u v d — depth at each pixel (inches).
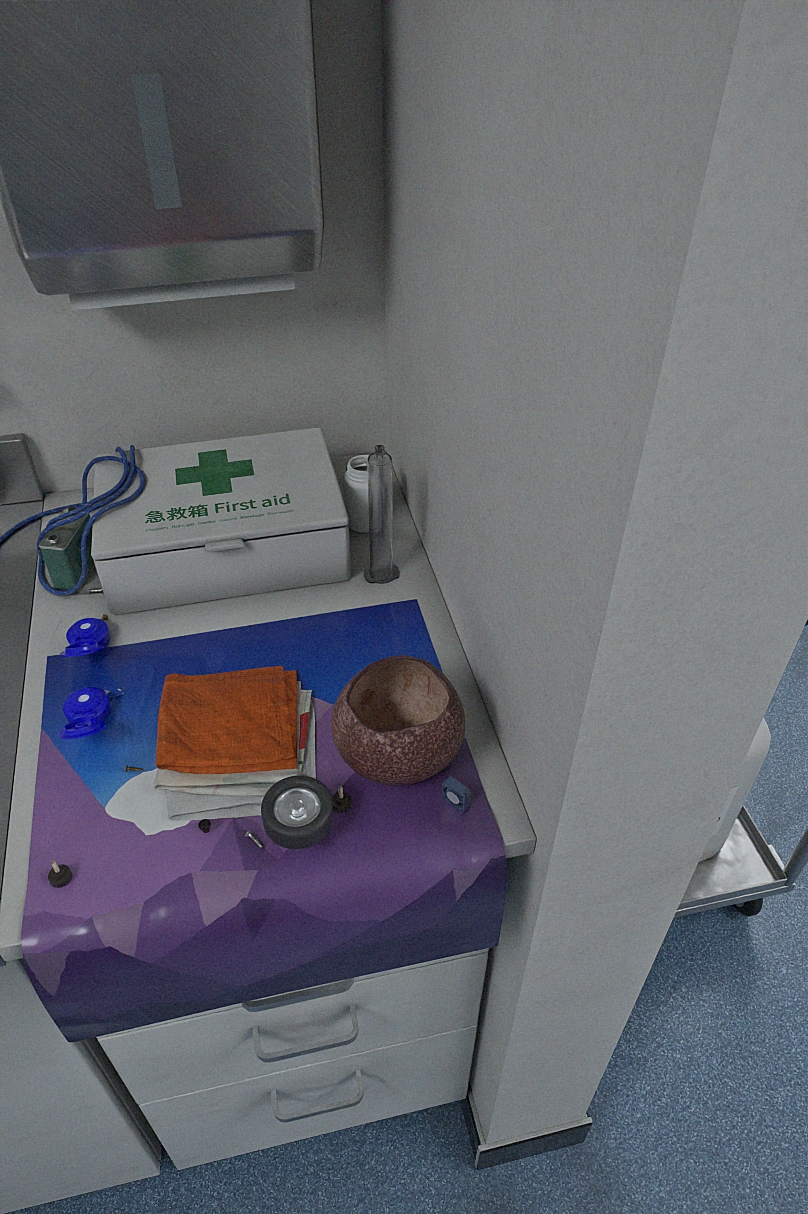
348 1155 52.93
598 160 17.94
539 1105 47.49
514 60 21.48
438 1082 48.81
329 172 37.18
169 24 28.18
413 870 29.26
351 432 46.10
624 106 16.56
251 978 30.53
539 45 19.91
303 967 30.84
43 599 38.71
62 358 40.05
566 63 18.70
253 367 42.41
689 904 57.83
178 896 28.30
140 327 39.87
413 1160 52.73
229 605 38.42
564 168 19.60
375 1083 46.71
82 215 31.42
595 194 18.30
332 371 43.48
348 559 38.72
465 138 26.10
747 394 17.59
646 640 22.23
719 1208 50.96
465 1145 53.31
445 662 35.96
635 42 15.82
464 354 29.73
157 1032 36.82
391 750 28.74
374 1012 40.37
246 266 34.95
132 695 34.63
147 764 32.21
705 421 17.83
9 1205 46.99
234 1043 39.28
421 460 39.05
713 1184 51.83
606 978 37.16
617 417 18.91
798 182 14.77
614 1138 53.57
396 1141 53.46
